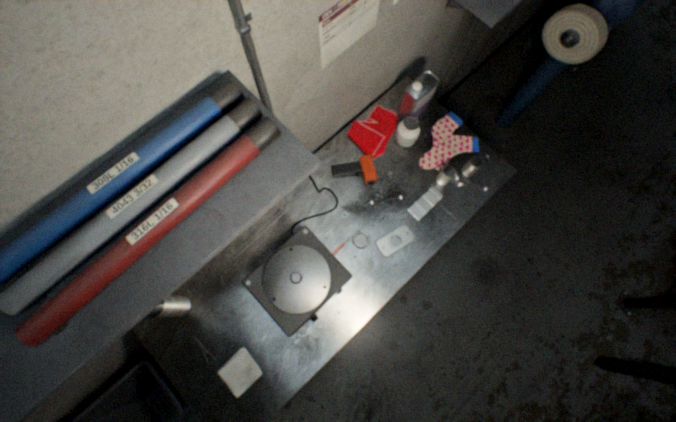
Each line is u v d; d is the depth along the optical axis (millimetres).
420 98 1167
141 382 1584
